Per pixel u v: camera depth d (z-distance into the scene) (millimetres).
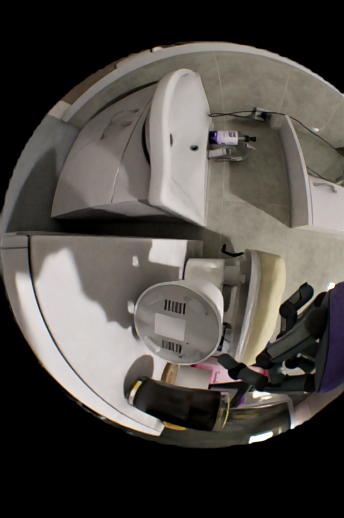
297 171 400
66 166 323
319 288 481
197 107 371
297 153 365
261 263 270
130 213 380
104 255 89
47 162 234
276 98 280
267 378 65
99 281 83
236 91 305
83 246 68
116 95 234
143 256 148
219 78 233
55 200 334
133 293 128
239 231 553
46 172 260
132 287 127
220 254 569
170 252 227
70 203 289
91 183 262
